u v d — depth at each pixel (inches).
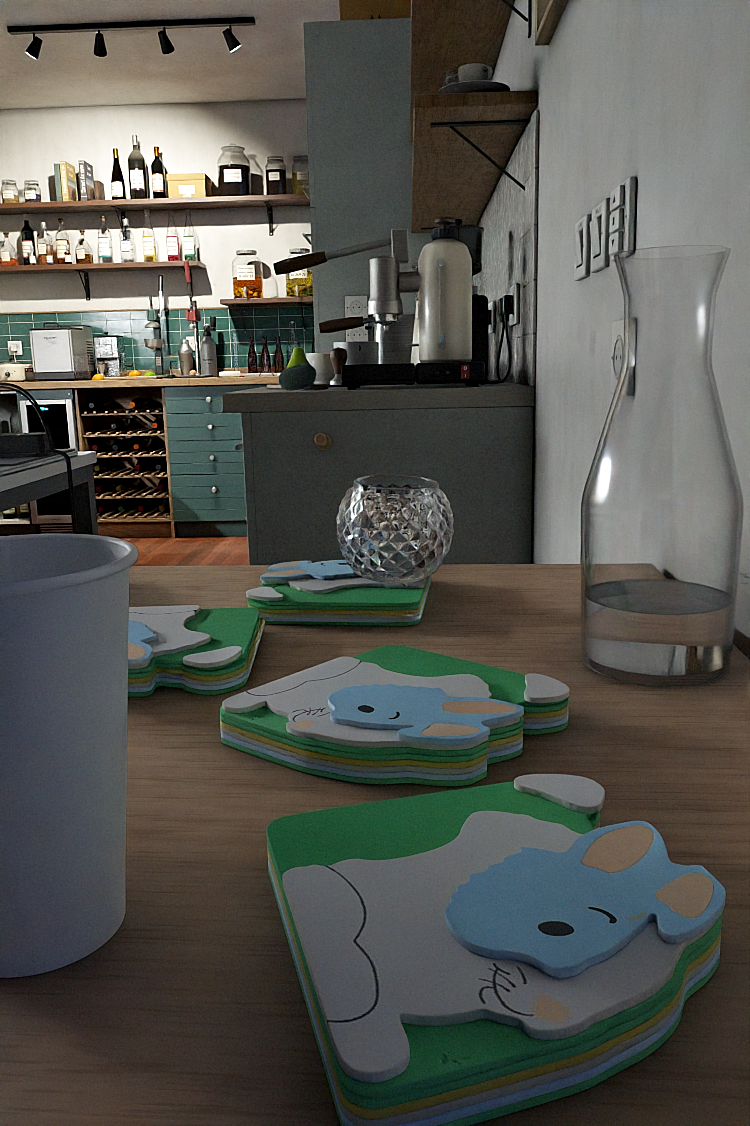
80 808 11.77
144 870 14.46
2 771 11.10
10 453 88.00
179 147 207.76
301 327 214.88
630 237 38.73
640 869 12.39
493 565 35.55
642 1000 10.19
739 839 14.96
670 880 12.11
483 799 14.99
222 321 215.26
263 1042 10.71
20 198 211.38
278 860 13.29
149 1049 10.64
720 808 16.00
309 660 24.59
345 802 16.55
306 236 134.86
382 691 19.37
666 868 12.40
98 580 11.34
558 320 58.86
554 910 11.51
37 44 158.17
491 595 30.99
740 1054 10.35
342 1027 9.73
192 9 152.27
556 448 60.43
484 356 82.53
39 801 11.37
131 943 12.62
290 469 71.88
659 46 34.68
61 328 201.32
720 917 11.70
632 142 39.02
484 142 77.61
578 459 52.60
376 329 104.93
